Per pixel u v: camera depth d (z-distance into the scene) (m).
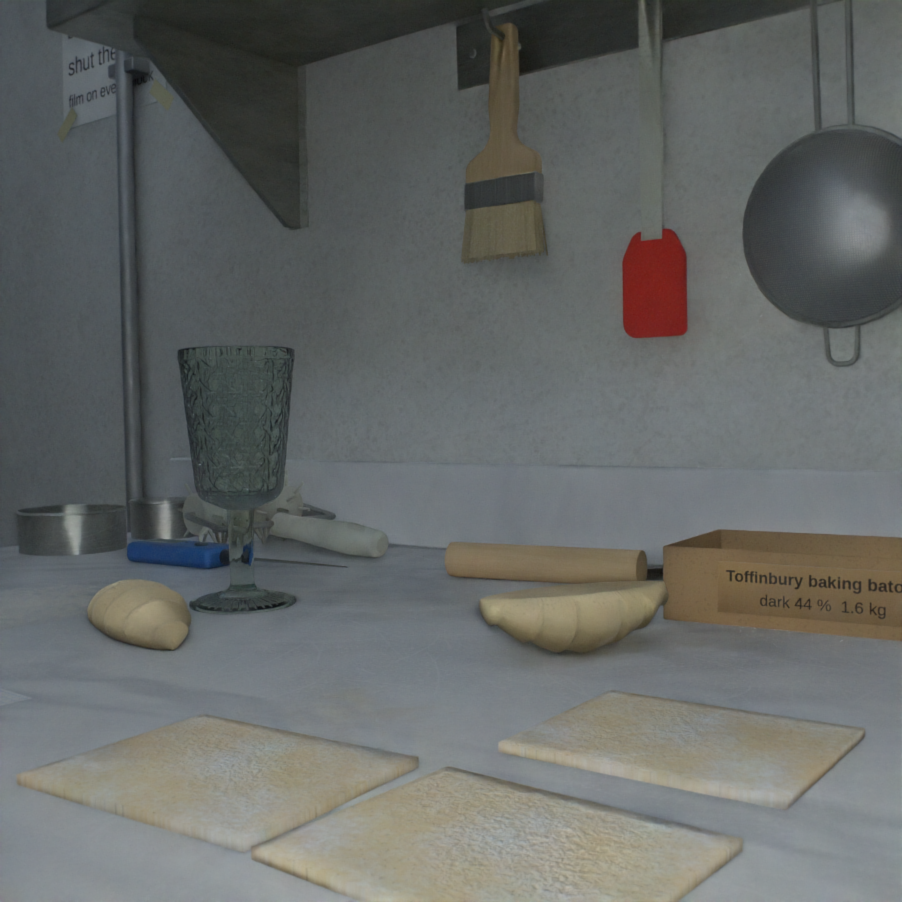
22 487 1.476
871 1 0.770
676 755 0.385
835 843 0.313
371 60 1.061
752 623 0.621
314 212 1.116
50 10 0.981
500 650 0.577
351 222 1.086
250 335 1.183
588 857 0.298
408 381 1.049
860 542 0.679
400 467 1.029
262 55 1.078
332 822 0.328
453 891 0.279
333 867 0.295
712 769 0.369
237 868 0.304
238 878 0.297
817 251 0.747
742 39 0.830
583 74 0.917
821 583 0.598
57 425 1.418
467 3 0.950
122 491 1.337
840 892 0.281
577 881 0.283
